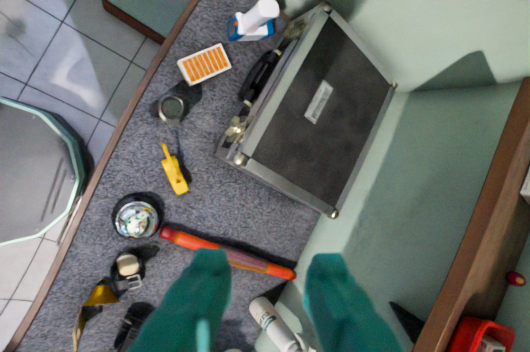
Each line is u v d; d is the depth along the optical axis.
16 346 0.437
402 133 0.623
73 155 0.854
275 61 0.525
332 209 0.557
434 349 0.254
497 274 0.309
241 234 0.624
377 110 0.576
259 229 0.646
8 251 1.000
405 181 0.564
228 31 0.515
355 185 0.681
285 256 0.699
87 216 0.459
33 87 0.952
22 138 0.773
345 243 0.627
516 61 0.410
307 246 0.725
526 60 0.402
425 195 0.511
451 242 0.432
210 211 0.578
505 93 0.454
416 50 0.502
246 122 0.481
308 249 0.717
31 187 0.806
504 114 0.441
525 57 0.398
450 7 0.378
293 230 0.696
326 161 0.527
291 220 0.687
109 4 0.939
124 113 0.462
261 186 0.628
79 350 0.487
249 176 0.608
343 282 0.110
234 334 0.666
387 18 0.462
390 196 0.580
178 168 0.514
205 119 0.538
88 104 1.055
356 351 0.078
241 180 0.601
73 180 0.865
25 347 0.443
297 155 0.492
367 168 0.671
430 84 0.580
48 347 0.460
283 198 0.663
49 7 0.933
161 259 0.541
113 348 0.519
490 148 0.439
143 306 0.537
